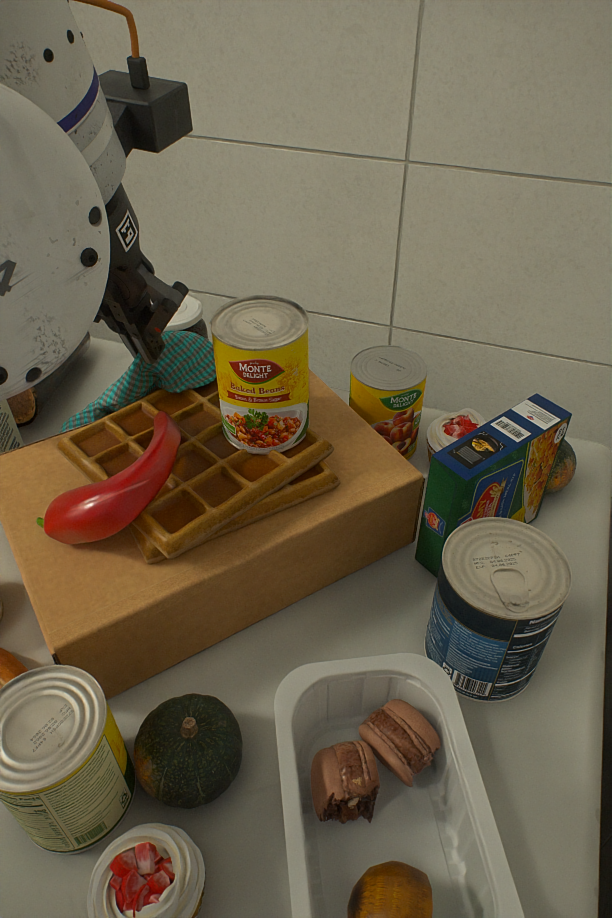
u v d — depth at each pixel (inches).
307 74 27.07
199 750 17.21
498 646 18.04
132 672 20.00
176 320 27.06
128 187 33.28
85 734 15.44
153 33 28.11
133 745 19.20
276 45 26.77
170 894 14.82
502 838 17.41
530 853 17.16
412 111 26.66
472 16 23.98
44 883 16.74
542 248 28.33
